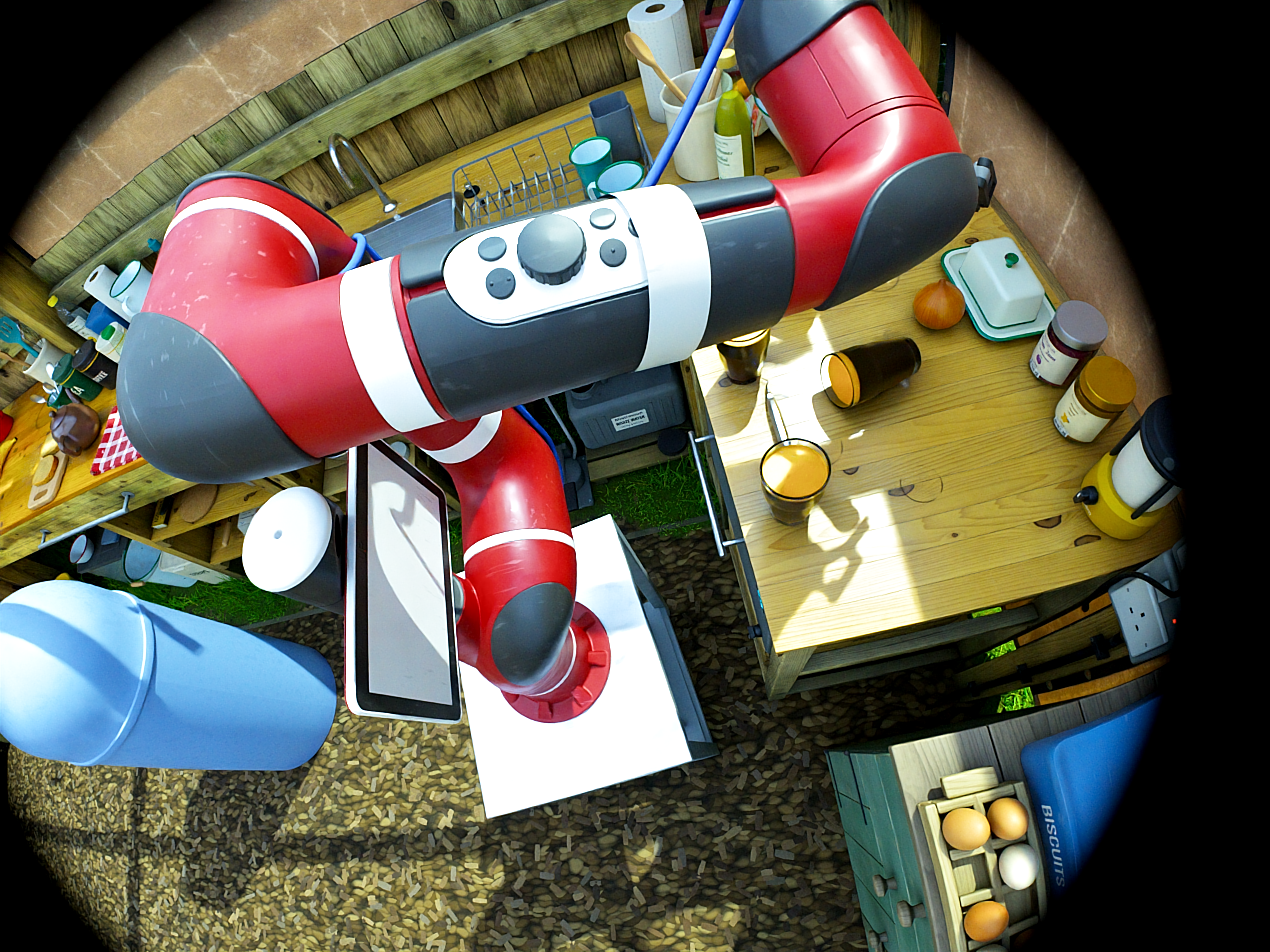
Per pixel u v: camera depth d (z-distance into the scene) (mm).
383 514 485
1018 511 640
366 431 279
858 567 683
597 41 1161
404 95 1186
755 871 1317
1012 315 705
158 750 1314
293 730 1706
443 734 1724
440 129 1312
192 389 249
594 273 238
